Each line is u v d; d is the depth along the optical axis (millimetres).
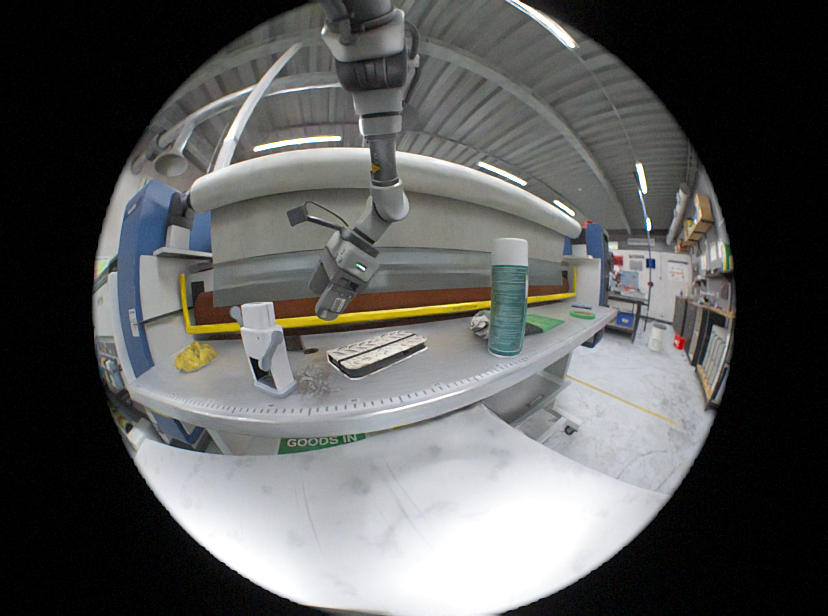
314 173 265
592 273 651
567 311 562
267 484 74
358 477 111
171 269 174
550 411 929
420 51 568
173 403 67
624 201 2567
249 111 349
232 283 461
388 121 130
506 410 730
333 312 255
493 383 213
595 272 633
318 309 238
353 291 256
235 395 143
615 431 551
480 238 531
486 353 293
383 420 166
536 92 950
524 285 247
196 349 186
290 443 504
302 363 258
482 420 184
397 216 243
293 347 302
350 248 217
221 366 196
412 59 60
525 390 856
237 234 295
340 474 111
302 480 94
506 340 262
